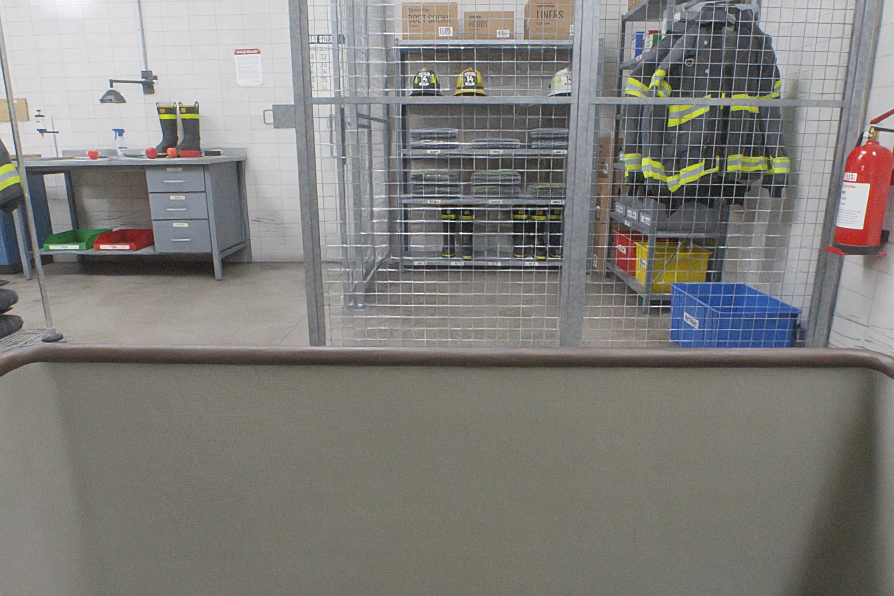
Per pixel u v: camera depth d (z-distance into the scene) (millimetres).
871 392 576
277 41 4534
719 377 590
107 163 4067
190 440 617
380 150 4364
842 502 606
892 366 553
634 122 2891
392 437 611
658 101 2159
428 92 4219
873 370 573
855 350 582
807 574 637
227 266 4820
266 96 4646
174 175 4116
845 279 2287
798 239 2621
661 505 623
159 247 4257
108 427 616
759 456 608
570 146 2210
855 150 1998
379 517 632
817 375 587
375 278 4390
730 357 582
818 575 631
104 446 621
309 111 2194
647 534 631
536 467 616
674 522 627
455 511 629
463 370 593
